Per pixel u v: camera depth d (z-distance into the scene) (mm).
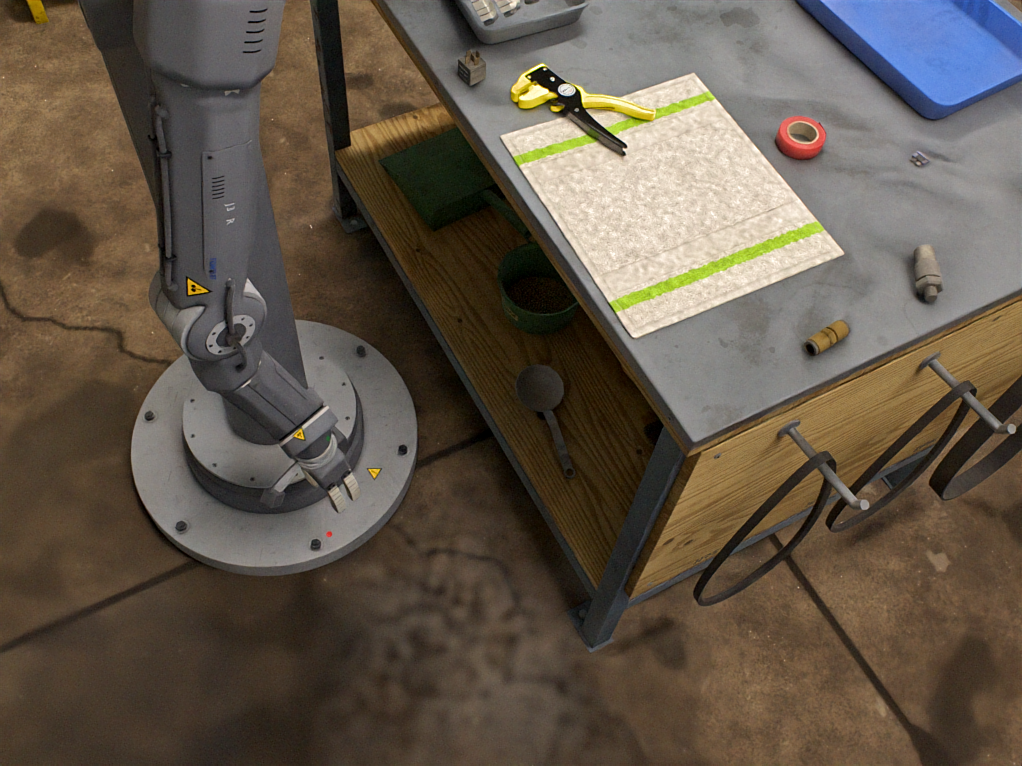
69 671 1738
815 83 1342
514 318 1860
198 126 886
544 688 1765
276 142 2399
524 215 1231
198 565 1847
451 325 1887
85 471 1932
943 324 1148
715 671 1798
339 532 1845
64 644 1761
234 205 971
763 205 1221
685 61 1352
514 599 1846
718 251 1180
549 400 1808
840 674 1808
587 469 1745
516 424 1784
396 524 1910
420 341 2128
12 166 2313
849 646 1836
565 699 1757
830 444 1384
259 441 1812
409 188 2004
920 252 1173
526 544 1903
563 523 1690
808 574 1904
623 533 1428
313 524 1850
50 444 1957
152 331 2104
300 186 2332
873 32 1395
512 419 1789
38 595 1803
